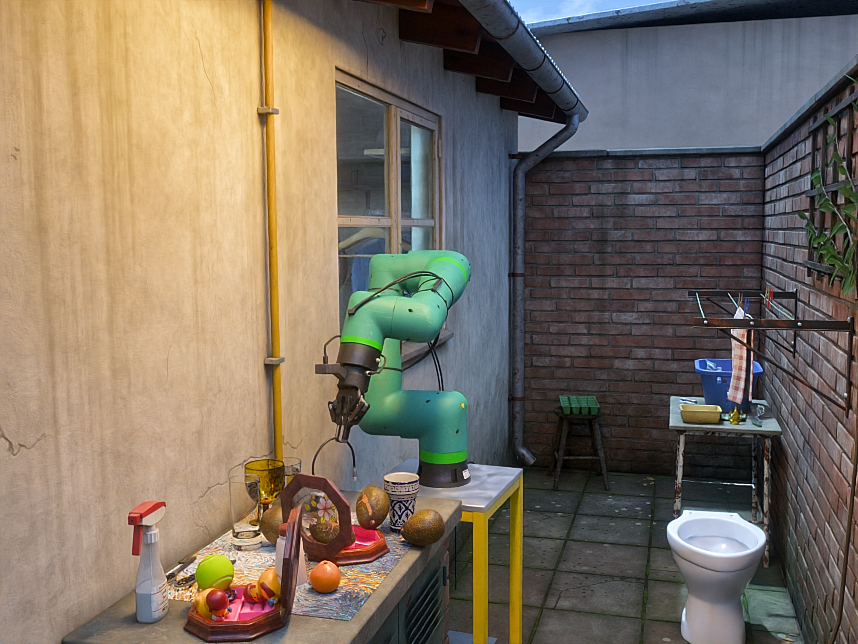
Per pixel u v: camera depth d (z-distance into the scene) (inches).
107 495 60.02
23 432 52.03
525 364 216.48
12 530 51.27
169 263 66.85
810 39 221.20
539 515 181.57
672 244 203.94
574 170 208.47
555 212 210.43
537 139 242.80
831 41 219.91
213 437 73.88
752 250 199.26
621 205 206.35
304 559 64.31
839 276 105.76
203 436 72.29
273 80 83.24
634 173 204.53
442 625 81.30
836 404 97.37
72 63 55.47
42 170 53.09
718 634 122.37
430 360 139.36
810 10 236.34
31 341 52.53
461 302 158.68
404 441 126.79
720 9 227.07
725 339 202.89
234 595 59.84
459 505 82.91
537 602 139.11
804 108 128.59
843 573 87.27
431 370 140.07
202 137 71.05
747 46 225.46
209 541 72.82
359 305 80.48
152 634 55.91
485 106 174.63
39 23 52.45
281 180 85.48
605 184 206.62
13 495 51.31
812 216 124.72
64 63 54.74
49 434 54.24
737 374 108.49
